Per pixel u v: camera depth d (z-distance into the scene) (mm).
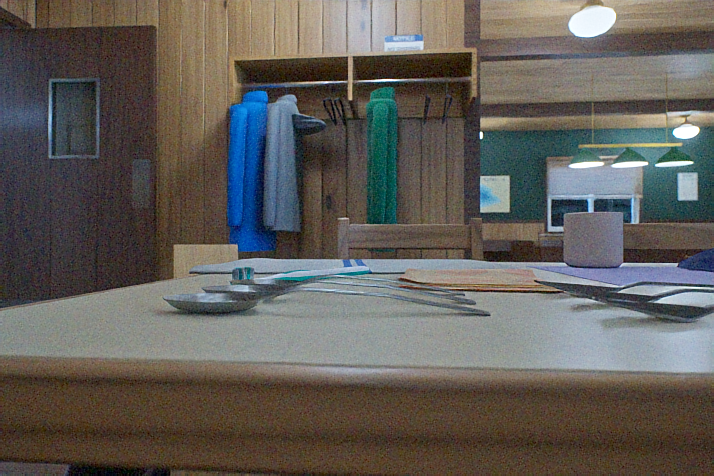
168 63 2847
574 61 5021
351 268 520
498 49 4455
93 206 2715
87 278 2715
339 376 149
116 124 2709
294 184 2408
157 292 370
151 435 152
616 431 139
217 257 1403
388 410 145
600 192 8014
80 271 2718
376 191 2079
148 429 152
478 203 2669
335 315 258
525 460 141
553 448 140
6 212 2746
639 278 499
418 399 144
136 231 2699
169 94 2846
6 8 2709
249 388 149
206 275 546
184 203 2834
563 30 4276
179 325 228
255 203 2242
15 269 2741
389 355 169
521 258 5588
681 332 212
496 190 8213
